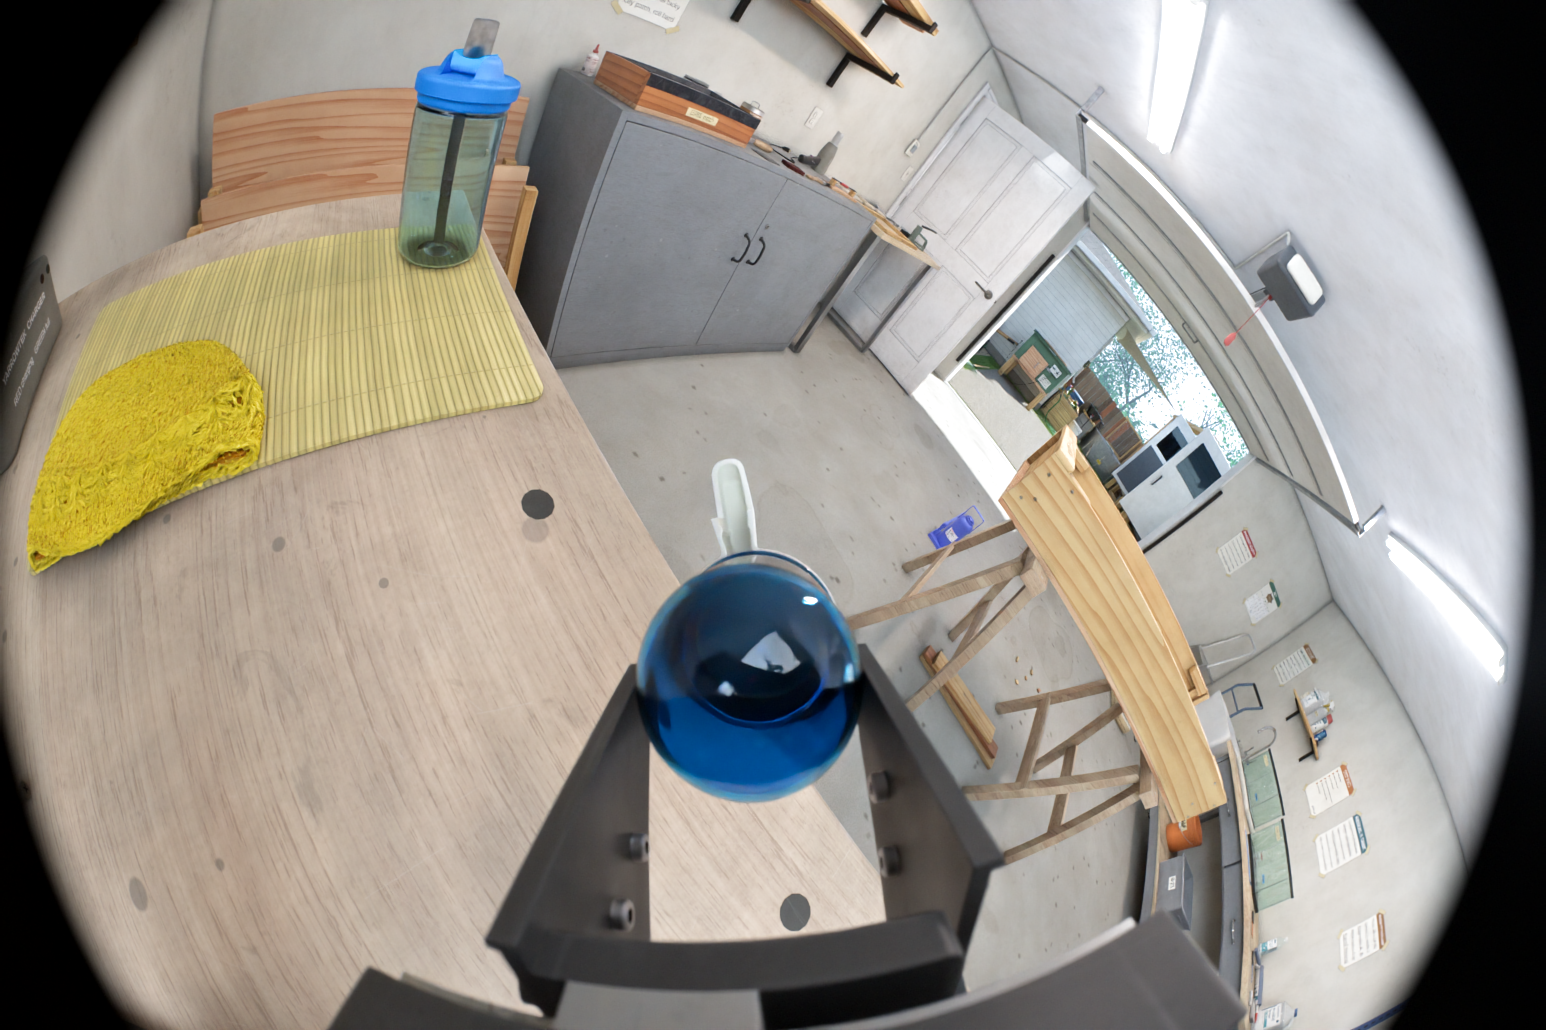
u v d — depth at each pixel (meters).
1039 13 0.975
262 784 0.087
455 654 0.164
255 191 0.400
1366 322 0.442
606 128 0.891
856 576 1.792
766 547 1.606
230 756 0.082
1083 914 1.458
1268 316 1.209
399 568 0.165
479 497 0.206
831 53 1.411
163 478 0.083
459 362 0.233
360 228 0.236
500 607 0.186
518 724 0.166
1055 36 1.058
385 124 0.656
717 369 2.041
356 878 0.096
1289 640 2.139
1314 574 1.934
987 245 2.488
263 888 0.067
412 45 0.573
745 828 0.193
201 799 0.064
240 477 0.125
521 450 0.234
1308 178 0.379
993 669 2.010
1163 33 0.494
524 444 0.237
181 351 0.099
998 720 1.829
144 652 0.063
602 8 0.832
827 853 0.206
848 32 1.104
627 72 0.854
